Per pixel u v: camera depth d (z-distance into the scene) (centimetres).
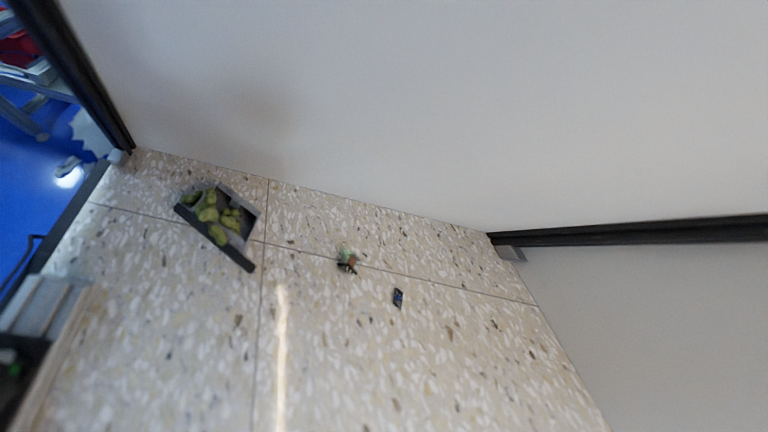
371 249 37.0
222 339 26.2
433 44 14.5
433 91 17.6
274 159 34.0
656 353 26.7
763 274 22.7
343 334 28.8
